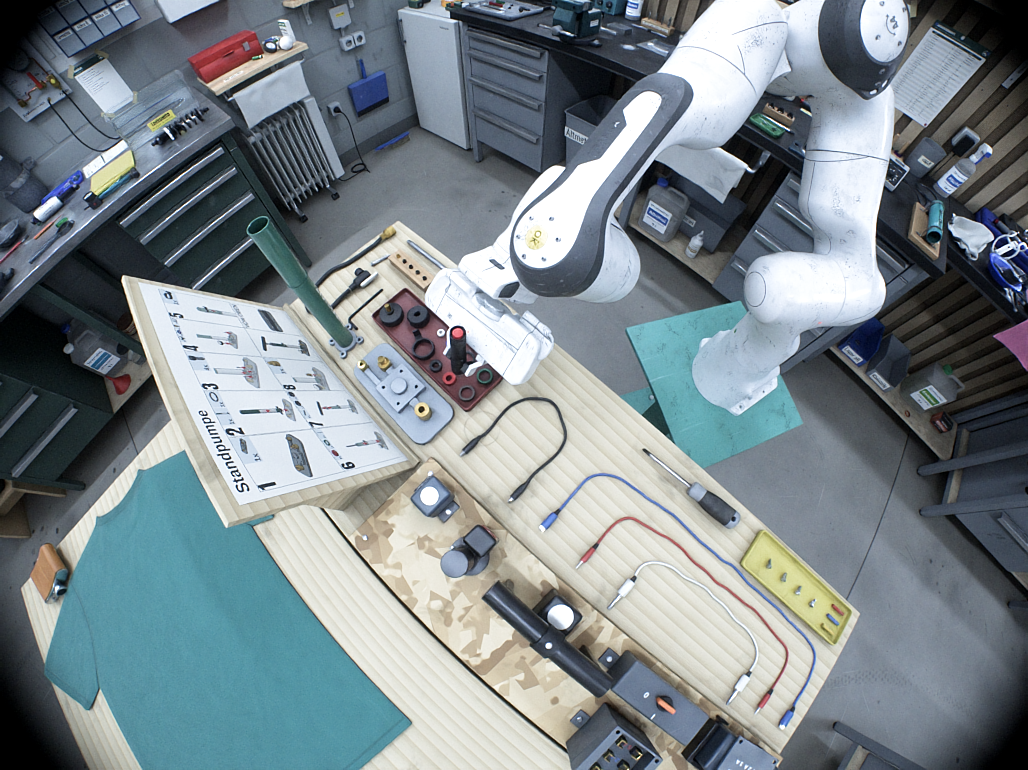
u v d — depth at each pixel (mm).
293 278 460
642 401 1533
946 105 770
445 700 446
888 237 808
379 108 1998
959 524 1292
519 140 1740
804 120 981
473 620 482
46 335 1099
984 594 1143
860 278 398
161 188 952
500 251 453
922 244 748
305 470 397
